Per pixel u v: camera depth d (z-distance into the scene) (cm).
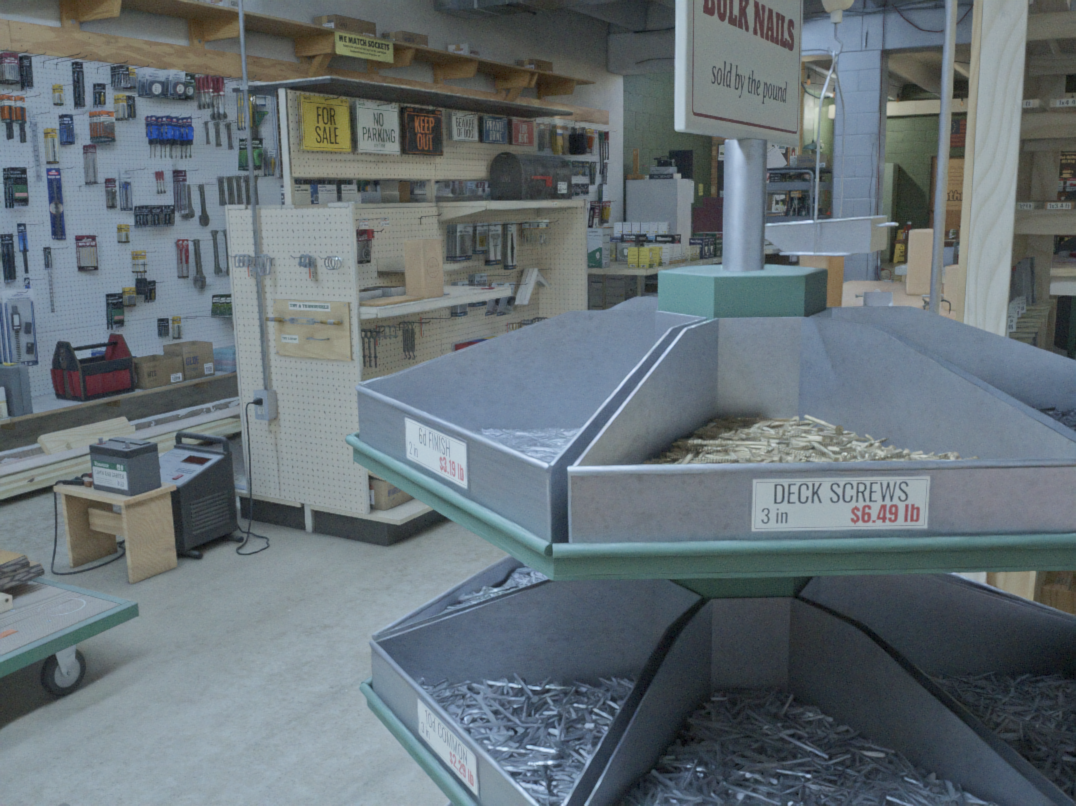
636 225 694.8
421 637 124.0
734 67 106.1
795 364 109.0
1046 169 365.6
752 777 98.6
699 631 111.2
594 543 80.4
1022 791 90.2
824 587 123.2
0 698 258.6
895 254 1894.6
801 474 80.2
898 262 1908.5
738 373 109.2
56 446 488.9
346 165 384.5
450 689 123.1
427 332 439.6
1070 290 467.1
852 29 960.6
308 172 366.8
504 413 118.5
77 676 262.2
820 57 1000.2
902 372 97.0
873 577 122.8
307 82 348.1
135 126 573.1
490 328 484.0
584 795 92.3
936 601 123.4
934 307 249.8
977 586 139.2
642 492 80.4
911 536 81.2
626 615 123.8
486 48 847.0
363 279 399.9
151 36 582.6
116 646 289.1
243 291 380.9
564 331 116.7
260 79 650.1
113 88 558.2
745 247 113.4
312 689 262.0
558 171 486.1
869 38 954.5
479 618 123.6
